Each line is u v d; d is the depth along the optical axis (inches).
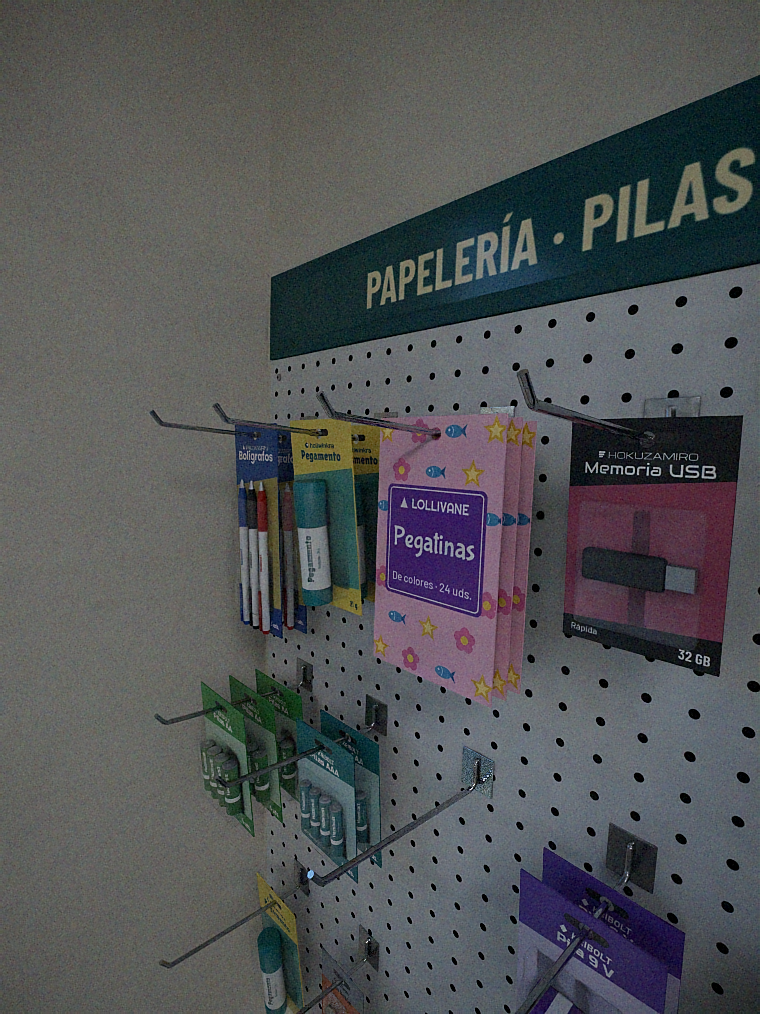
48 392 17.77
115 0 17.98
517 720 14.24
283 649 22.77
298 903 22.93
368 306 17.62
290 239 21.90
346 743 17.64
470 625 11.99
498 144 14.45
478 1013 15.74
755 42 10.14
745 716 10.35
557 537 13.12
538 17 13.40
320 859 21.50
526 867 14.25
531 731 13.94
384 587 14.04
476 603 11.84
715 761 10.78
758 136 9.65
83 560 19.04
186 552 21.79
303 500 15.03
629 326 11.61
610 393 11.99
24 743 18.26
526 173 13.16
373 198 18.16
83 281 18.17
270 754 19.29
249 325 22.81
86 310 18.33
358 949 19.81
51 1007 19.69
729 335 10.24
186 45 19.79
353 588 15.45
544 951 11.29
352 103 18.70
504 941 14.91
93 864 20.31
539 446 13.36
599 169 11.81
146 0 18.66
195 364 21.28
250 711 20.01
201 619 22.55
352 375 18.54
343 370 18.89
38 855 18.90
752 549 10.14
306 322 20.22
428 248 15.59
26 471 17.54
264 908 21.25
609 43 12.15
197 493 21.88
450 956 16.46
